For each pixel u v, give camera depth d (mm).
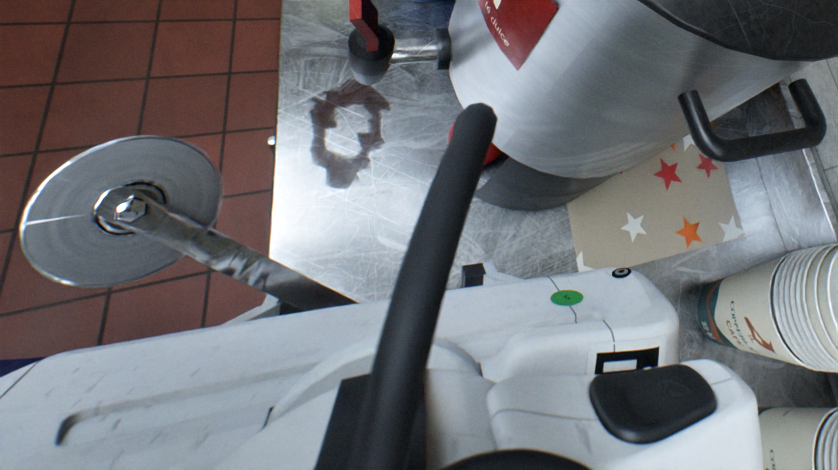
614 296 211
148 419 145
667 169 734
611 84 317
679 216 708
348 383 113
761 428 570
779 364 668
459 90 465
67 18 1297
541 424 111
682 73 291
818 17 267
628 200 691
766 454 547
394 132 619
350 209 566
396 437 70
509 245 610
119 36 1319
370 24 386
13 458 129
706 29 244
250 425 138
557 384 128
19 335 1039
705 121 284
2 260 1075
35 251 182
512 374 155
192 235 199
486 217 615
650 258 666
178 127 1277
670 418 121
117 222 188
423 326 73
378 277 547
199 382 156
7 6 1266
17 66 1221
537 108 379
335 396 111
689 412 123
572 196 591
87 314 1083
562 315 196
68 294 1086
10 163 1143
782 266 534
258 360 166
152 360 166
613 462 106
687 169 746
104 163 195
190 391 154
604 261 643
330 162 579
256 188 1279
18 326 1043
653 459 110
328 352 170
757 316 537
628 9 261
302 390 142
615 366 165
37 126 1186
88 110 1230
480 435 104
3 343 1027
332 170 576
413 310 73
